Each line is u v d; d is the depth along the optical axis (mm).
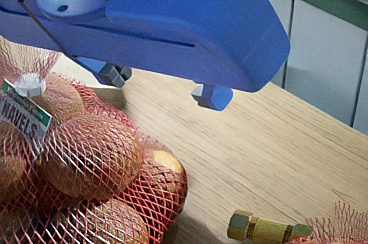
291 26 1027
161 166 777
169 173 778
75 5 535
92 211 731
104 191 724
